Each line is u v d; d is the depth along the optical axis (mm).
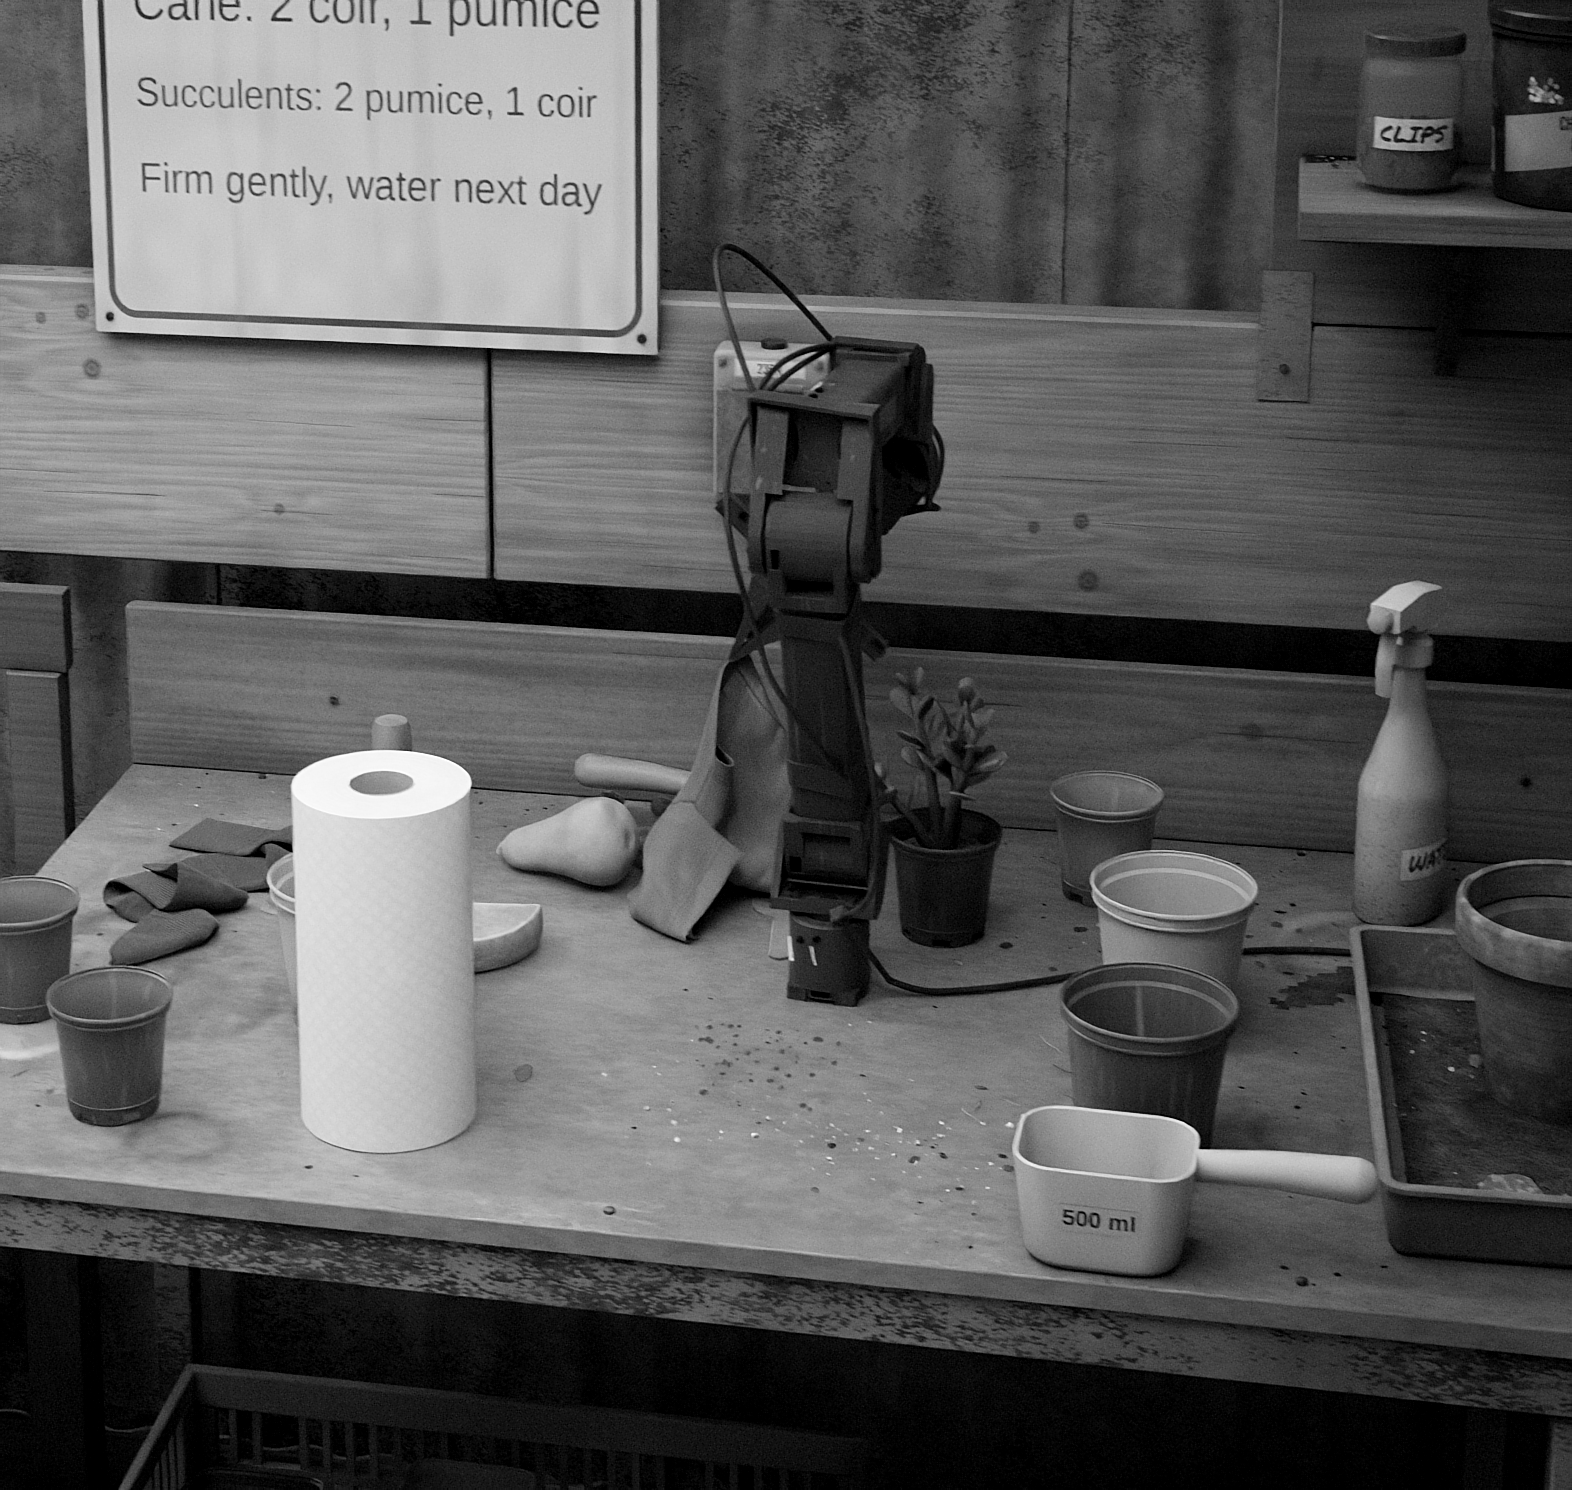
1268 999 2565
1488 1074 2391
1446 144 2563
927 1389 3191
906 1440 3199
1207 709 2822
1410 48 2547
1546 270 2700
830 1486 3233
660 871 2711
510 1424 2913
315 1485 2737
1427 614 2646
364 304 2926
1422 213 2515
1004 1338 2207
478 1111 2416
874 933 2692
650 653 2926
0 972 2550
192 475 3018
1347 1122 2376
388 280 2915
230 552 3027
